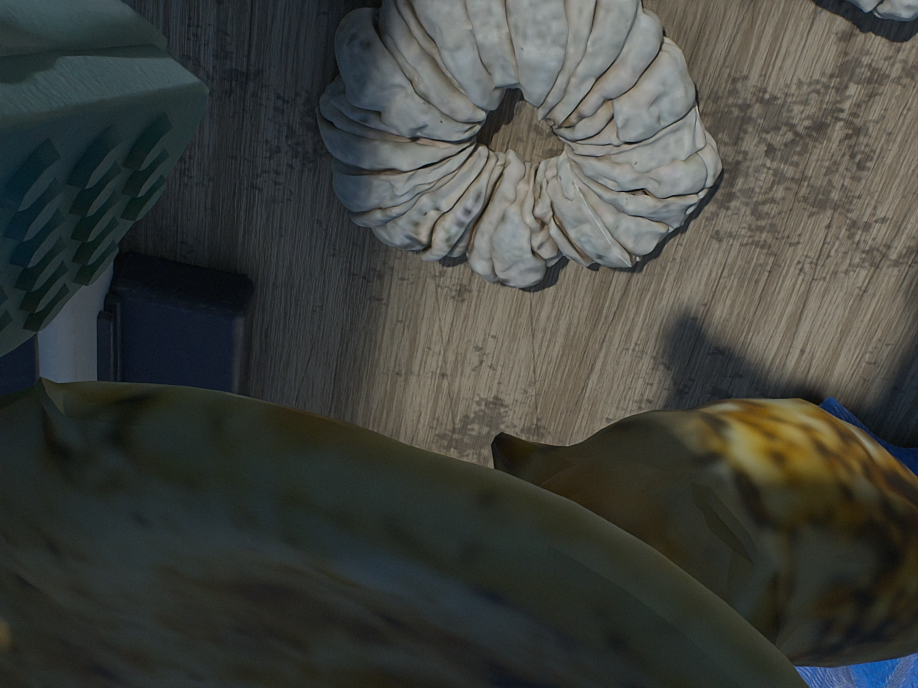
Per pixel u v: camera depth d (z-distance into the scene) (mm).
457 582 71
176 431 74
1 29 70
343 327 596
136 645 92
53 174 70
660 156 495
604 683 73
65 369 546
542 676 78
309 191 554
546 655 74
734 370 583
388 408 623
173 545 79
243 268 583
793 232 536
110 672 96
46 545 85
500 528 70
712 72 498
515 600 71
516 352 592
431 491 70
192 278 578
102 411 76
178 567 81
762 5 479
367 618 81
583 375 596
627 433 109
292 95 527
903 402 582
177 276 578
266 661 90
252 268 582
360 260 572
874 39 482
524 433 622
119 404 76
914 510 110
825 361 574
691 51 494
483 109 499
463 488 70
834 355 571
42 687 100
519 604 71
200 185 559
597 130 487
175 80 86
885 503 109
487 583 71
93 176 77
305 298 589
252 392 628
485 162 518
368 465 71
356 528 71
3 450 83
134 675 96
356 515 71
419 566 71
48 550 85
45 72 71
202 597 84
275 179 552
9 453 82
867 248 536
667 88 480
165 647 92
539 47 470
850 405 587
